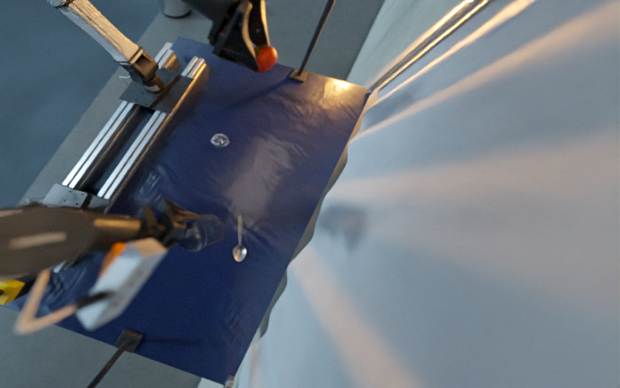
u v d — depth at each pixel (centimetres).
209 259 57.5
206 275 56.7
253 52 29.3
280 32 164.7
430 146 32.6
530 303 14.3
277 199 60.9
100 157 61.2
